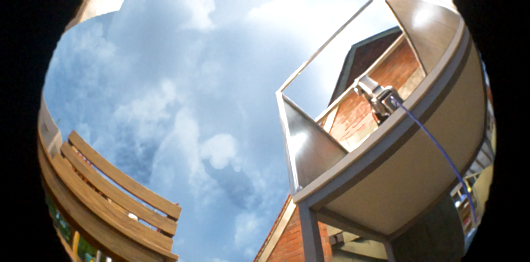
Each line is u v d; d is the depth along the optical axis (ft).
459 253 1.124
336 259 3.664
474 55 0.706
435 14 1.421
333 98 9.247
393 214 2.357
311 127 4.339
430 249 2.127
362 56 8.947
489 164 4.875
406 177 1.813
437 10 1.256
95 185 1.283
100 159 1.500
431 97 1.105
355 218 2.250
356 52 9.657
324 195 1.693
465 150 1.649
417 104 1.233
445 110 1.257
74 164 1.139
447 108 1.240
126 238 1.151
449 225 2.056
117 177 1.578
